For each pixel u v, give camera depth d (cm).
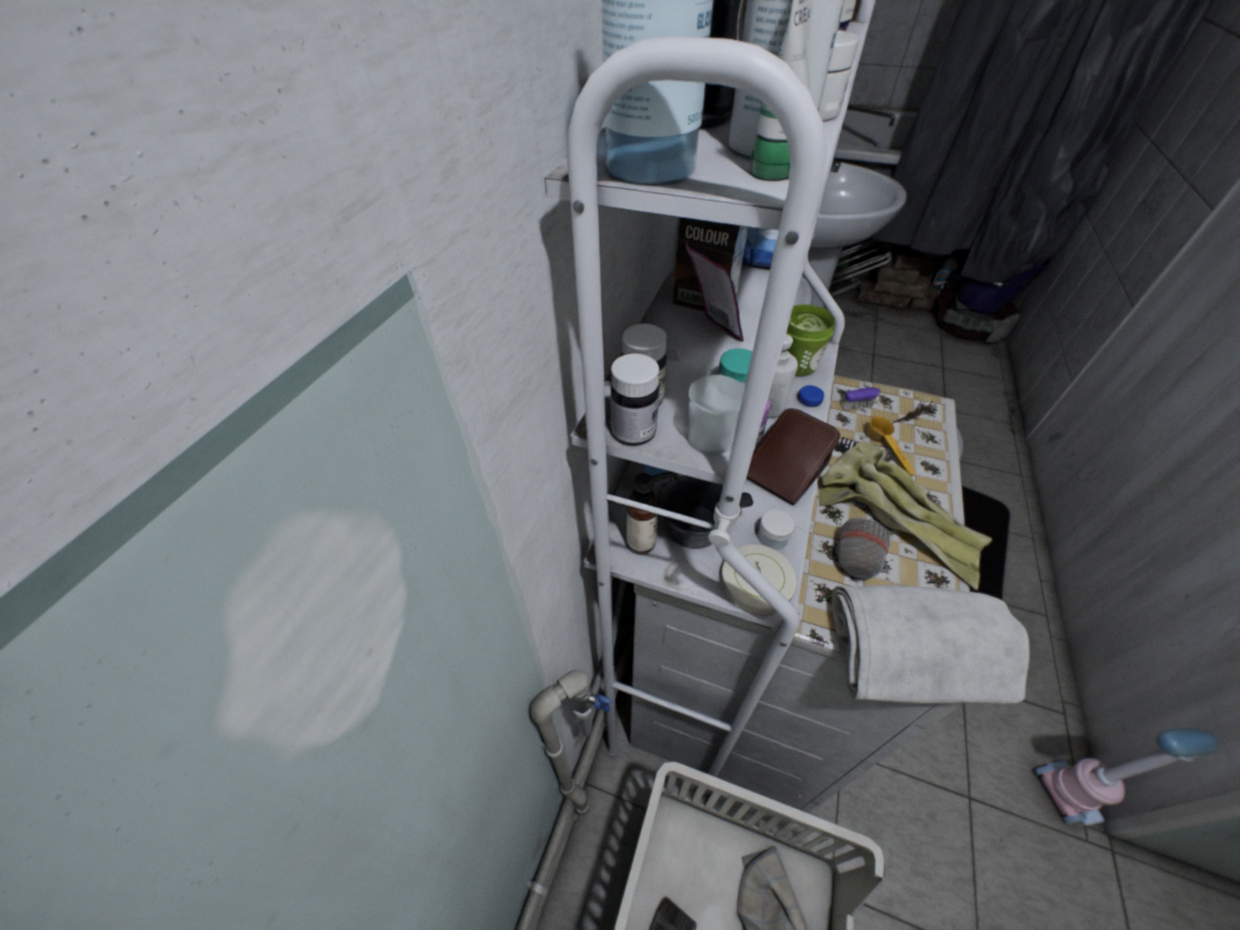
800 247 32.7
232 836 27.3
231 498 22.4
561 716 93.4
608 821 129.2
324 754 32.8
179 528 20.6
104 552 18.4
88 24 14.7
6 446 15.3
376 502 31.4
